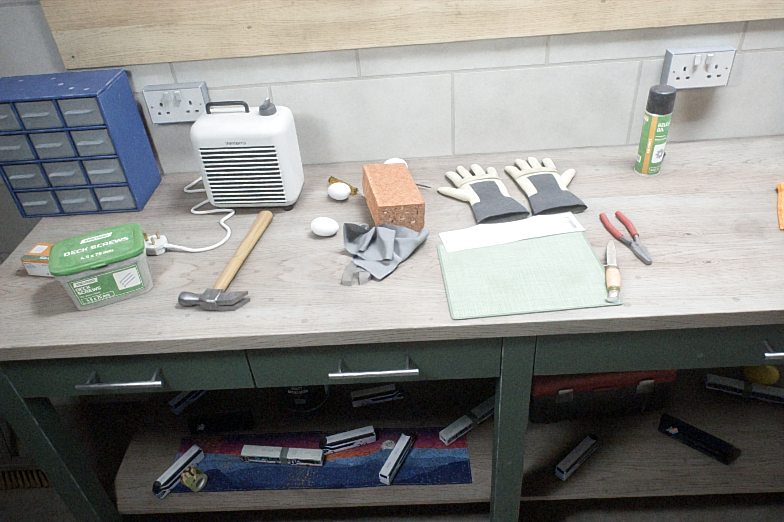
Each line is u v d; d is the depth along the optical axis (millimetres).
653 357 1147
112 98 1356
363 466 1642
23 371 1182
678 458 1593
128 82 1437
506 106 1501
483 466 1616
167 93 1438
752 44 1407
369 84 1470
